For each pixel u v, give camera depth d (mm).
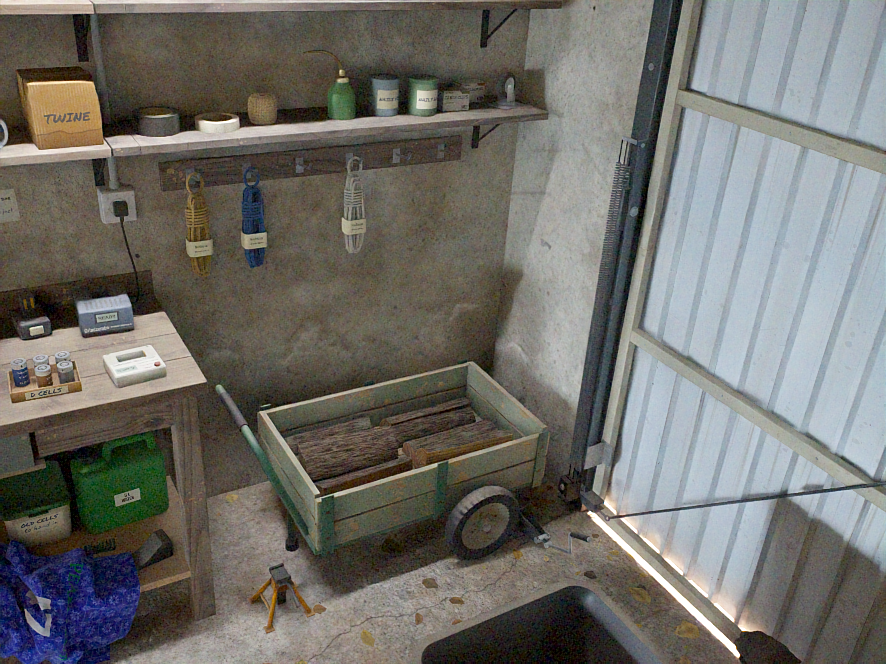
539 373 3045
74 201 2258
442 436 2848
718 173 2223
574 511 2972
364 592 2575
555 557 2763
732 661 2434
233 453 2881
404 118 2426
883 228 1879
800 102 1998
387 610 2518
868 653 2127
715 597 2557
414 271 2924
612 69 2427
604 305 2575
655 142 2363
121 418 2040
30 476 2440
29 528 2341
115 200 2265
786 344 2141
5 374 2038
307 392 2923
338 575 2630
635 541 2773
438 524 2867
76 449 2581
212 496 2916
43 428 1911
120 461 2411
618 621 1724
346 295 2826
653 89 2293
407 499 2541
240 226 2527
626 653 1713
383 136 2633
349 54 2460
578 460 2857
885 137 1812
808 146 1944
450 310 3083
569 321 2831
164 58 2212
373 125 2338
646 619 2553
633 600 2618
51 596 2179
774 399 2223
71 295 2343
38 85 1897
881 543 2032
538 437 2710
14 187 2169
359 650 2383
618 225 2420
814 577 2229
